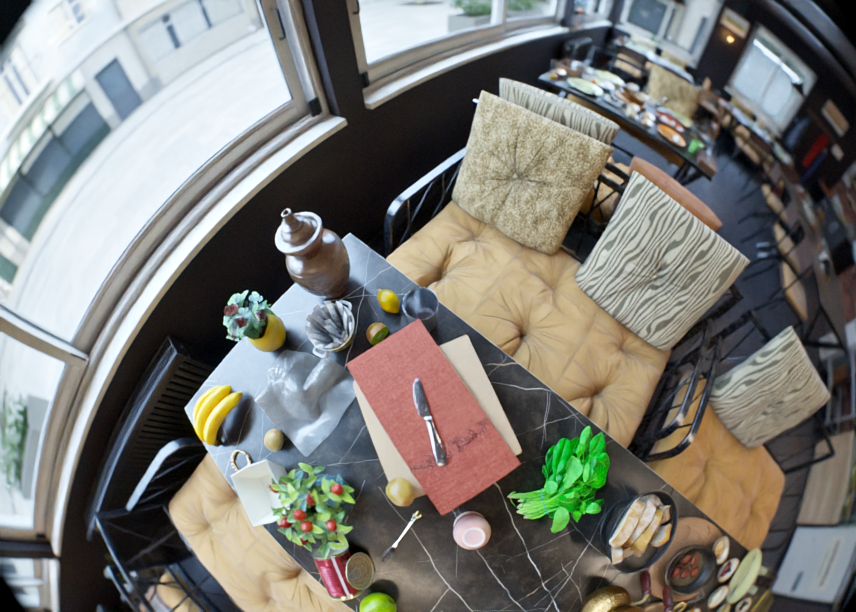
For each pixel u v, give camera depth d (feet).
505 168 3.062
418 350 1.859
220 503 2.412
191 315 2.723
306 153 2.957
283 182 2.947
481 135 2.998
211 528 2.347
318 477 1.496
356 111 3.121
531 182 2.998
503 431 1.673
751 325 4.694
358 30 2.369
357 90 2.884
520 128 2.689
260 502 1.663
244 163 2.559
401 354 1.855
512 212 3.304
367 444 1.979
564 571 1.507
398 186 4.999
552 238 3.291
